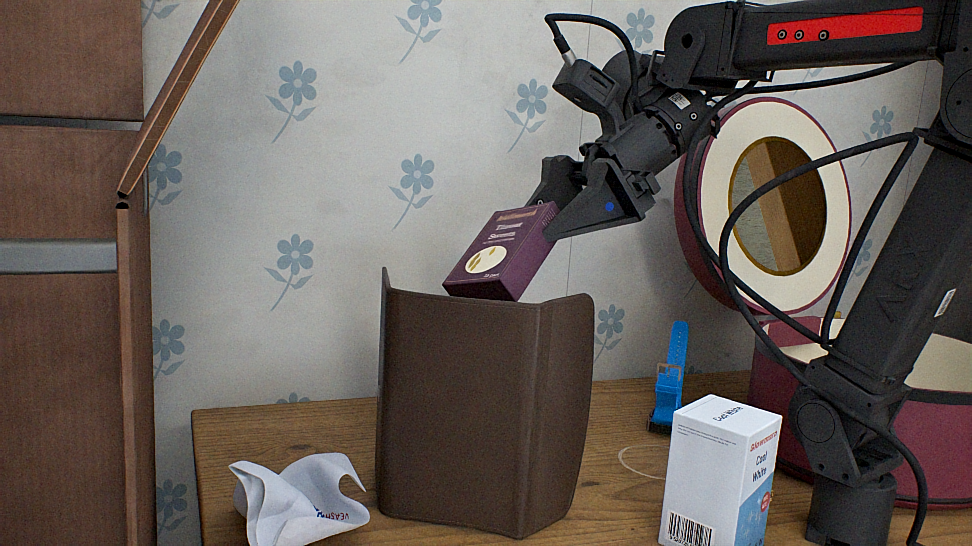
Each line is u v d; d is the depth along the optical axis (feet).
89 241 1.755
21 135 2.352
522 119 3.122
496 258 2.304
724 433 1.998
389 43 2.881
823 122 3.633
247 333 2.928
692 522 2.086
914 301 1.976
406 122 2.965
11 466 2.540
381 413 2.183
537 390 2.058
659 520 2.287
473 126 3.059
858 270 3.900
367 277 3.041
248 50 2.722
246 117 2.766
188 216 2.770
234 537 2.062
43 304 2.469
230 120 2.750
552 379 2.096
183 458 2.945
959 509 2.472
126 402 1.115
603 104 2.383
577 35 3.127
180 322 2.837
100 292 2.519
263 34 2.727
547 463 2.152
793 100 3.550
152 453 2.243
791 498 2.472
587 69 2.351
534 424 2.077
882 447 2.261
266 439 2.643
